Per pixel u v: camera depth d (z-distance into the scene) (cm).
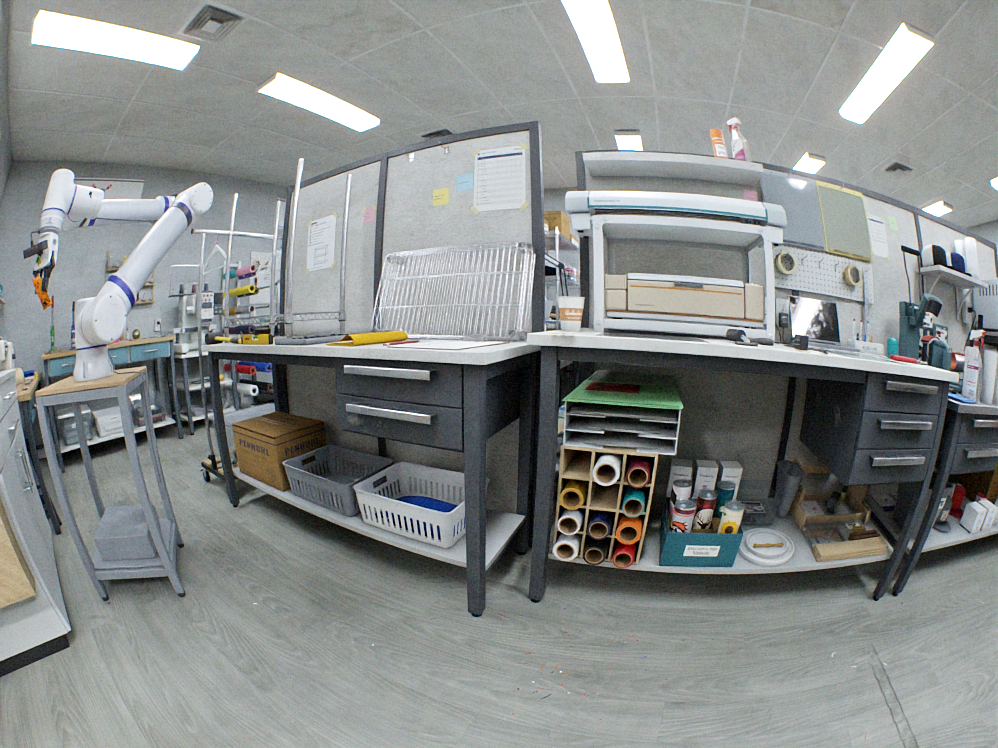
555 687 79.3
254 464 162.4
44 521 64.5
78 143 112.3
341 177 174.0
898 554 59.4
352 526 134.3
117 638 52.0
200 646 70.3
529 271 144.0
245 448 163.9
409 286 150.1
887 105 81.4
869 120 110.8
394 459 181.0
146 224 242.0
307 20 120.0
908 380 59.4
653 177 150.1
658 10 112.5
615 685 76.7
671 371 161.0
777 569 88.3
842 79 91.7
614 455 110.7
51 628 28.6
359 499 135.1
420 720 66.4
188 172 272.7
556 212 395.7
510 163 139.9
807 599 85.7
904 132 91.1
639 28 134.8
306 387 199.9
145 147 184.9
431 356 101.1
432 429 107.6
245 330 331.9
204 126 200.9
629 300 123.2
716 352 86.6
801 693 46.4
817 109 140.3
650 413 107.7
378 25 141.6
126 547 79.8
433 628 106.2
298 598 111.2
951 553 50.7
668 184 147.9
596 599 119.5
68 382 69.6
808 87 122.0
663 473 167.4
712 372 153.2
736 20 95.5
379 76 203.3
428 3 126.4
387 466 160.1
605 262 166.1
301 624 97.7
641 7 114.0
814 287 123.6
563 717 67.3
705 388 155.4
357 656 88.5
